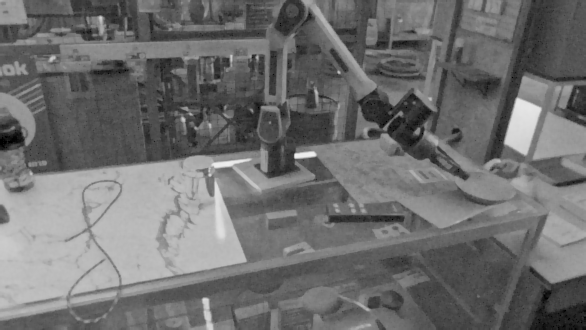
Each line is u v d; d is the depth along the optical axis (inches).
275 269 32.78
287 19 36.48
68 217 36.67
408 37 282.83
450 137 124.64
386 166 47.73
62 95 81.08
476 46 114.35
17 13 70.84
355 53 95.22
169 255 32.88
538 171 62.57
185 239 34.71
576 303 47.86
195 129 95.51
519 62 103.75
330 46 37.12
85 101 81.29
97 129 84.42
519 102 163.93
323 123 103.79
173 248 33.64
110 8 77.59
